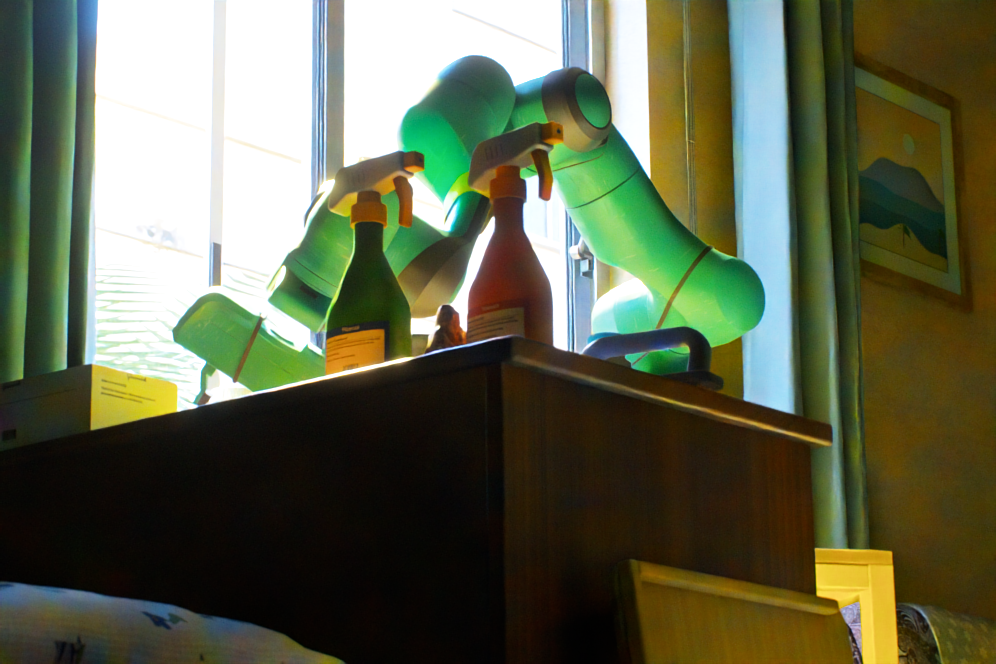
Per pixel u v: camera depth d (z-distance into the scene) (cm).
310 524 212.2
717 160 467.5
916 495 499.6
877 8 521.7
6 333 305.7
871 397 493.5
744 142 454.8
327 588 209.5
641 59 456.9
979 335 529.9
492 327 216.1
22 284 307.5
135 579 225.8
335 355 223.8
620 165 311.5
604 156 310.5
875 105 512.6
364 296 223.5
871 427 491.5
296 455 214.9
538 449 202.6
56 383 241.5
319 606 209.7
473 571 199.0
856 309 457.7
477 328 217.4
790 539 227.4
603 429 209.5
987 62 553.7
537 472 202.0
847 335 451.1
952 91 539.5
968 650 440.0
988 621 456.4
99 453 232.5
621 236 312.9
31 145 322.7
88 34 327.9
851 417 447.6
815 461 441.5
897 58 524.3
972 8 552.8
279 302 259.2
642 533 211.0
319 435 213.5
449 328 220.2
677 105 460.8
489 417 200.9
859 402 447.6
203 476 222.3
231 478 219.8
